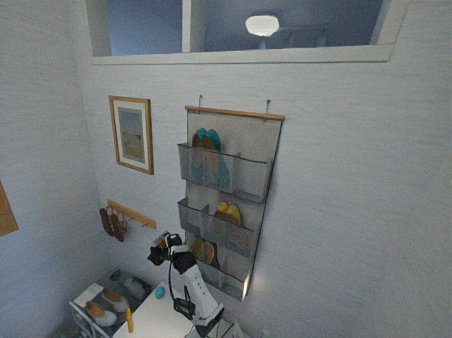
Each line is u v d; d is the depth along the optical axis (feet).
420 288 1.441
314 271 2.340
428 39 1.379
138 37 6.380
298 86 1.851
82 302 3.940
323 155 1.922
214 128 2.391
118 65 2.892
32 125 3.019
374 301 1.996
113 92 3.118
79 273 4.344
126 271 4.796
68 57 3.243
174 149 2.848
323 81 1.745
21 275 3.339
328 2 3.422
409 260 1.632
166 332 3.130
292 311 2.679
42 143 3.187
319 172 1.986
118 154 3.437
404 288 1.608
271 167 2.187
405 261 1.678
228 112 2.197
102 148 3.730
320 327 2.535
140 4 4.176
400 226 1.787
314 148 1.942
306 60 1.744
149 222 3.610
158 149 3.007
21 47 2.718
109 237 4.697
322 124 1.848
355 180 1.853
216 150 2.170
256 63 1.973
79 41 3.150
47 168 3.330
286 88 1.905
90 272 4.603
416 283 1.492
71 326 4.466
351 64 1.619
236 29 4.961
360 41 4.922
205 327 2.080
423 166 1.590
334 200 1.996
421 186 1.633
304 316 2.606
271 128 2.059
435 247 1.397
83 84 3.430
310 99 1.835
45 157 3.268
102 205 4.395
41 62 2.947
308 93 1.828
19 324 3.483
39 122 3.089
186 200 2.936
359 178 1.832
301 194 2.141
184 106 2.542
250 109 2.136
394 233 1.827
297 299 2.580
